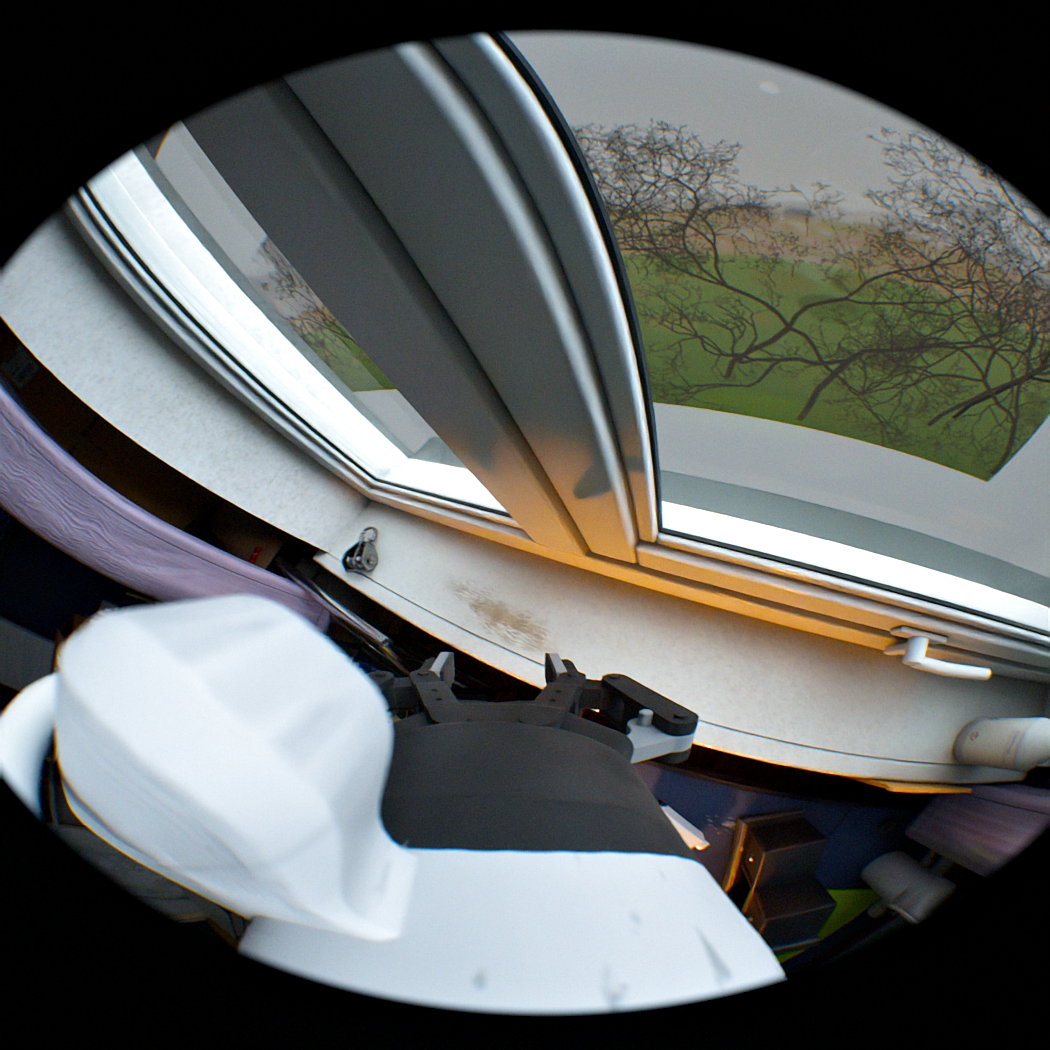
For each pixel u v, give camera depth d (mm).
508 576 453
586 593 411
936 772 120
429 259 86
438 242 77
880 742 190
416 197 55
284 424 383
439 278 96
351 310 117
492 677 1212
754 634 324
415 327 120
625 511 244
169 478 730
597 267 83
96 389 155
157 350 206
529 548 440
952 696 177
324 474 525
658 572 340
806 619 268
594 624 385
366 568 501
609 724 999
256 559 657
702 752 844
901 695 214
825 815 221
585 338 120
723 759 804
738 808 289
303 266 89
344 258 83
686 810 312
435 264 88
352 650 1079
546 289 91
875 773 166
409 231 72
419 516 559
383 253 81
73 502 163
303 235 69
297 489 491
